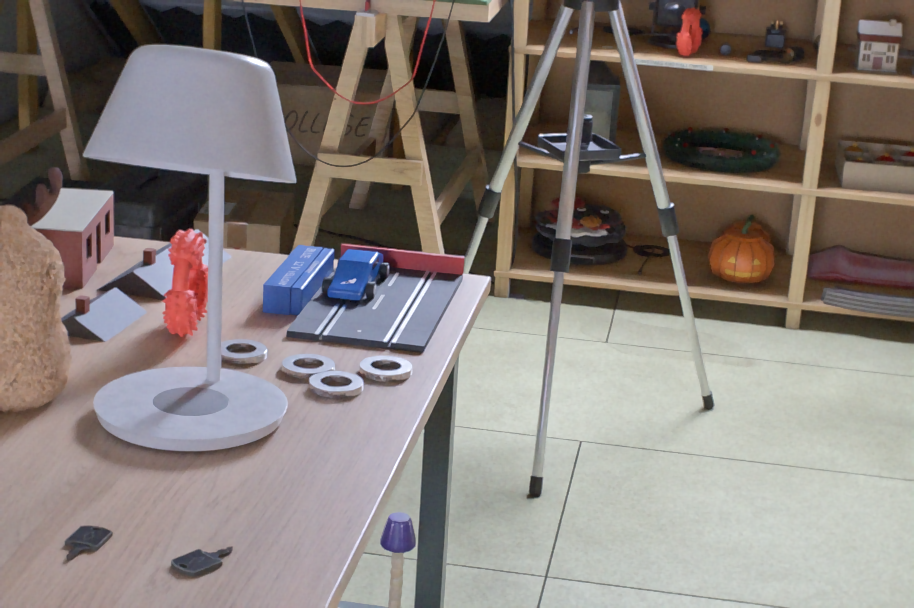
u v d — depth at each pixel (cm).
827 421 371.3
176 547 144.1
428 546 223.2
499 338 408.6
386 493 157.2
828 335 423.3
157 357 184.4
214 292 171.7
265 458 161.8
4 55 513.2
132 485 154.7
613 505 326.4
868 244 461.0
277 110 159.0
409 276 212.4
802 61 418.7
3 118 577.7
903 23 441.0
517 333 412.6
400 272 213.6
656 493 332.4
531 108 347.7
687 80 455.3
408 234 483.5
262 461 161.1
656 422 365.6
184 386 173.0
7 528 145.5
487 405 369.4
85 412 169.6
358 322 195.8
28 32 531.3
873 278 442.4
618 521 320.1
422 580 224.9
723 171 424.9
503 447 349.0
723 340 415.8
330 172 422.2
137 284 202.0
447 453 218.5
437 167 554.3
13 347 165.3
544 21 451.1
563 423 362.4
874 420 373.2
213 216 169.2
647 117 344.6
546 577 300.6
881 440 363.0
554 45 340.1
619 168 422.5
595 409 370.6
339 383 180.4
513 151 353.0
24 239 165.0
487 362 393.4
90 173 525.3
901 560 311.1
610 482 336.0
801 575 303.7
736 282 433.9
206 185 469.2
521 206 469.7
